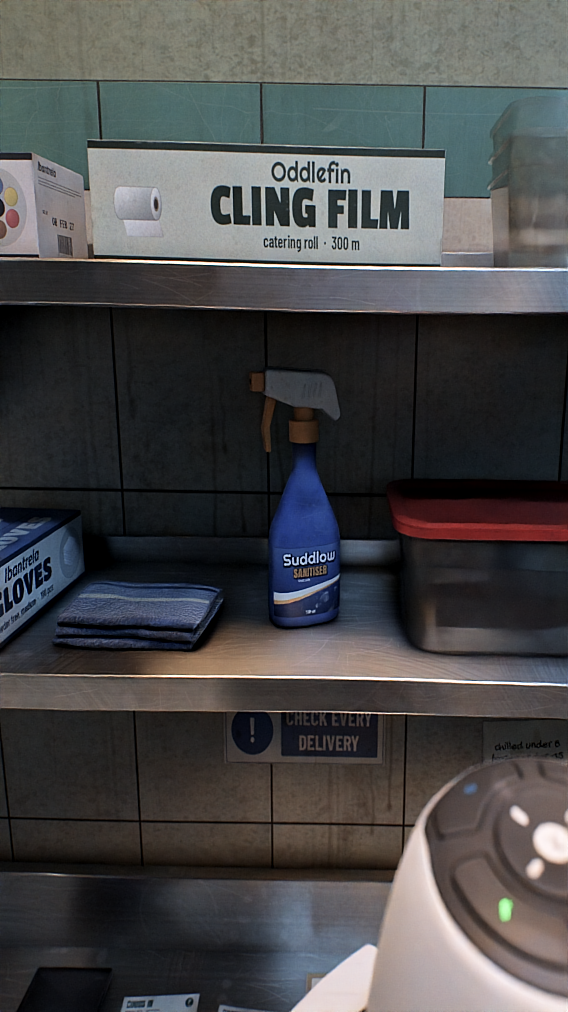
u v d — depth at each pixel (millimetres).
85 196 763
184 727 891
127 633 625
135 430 814
